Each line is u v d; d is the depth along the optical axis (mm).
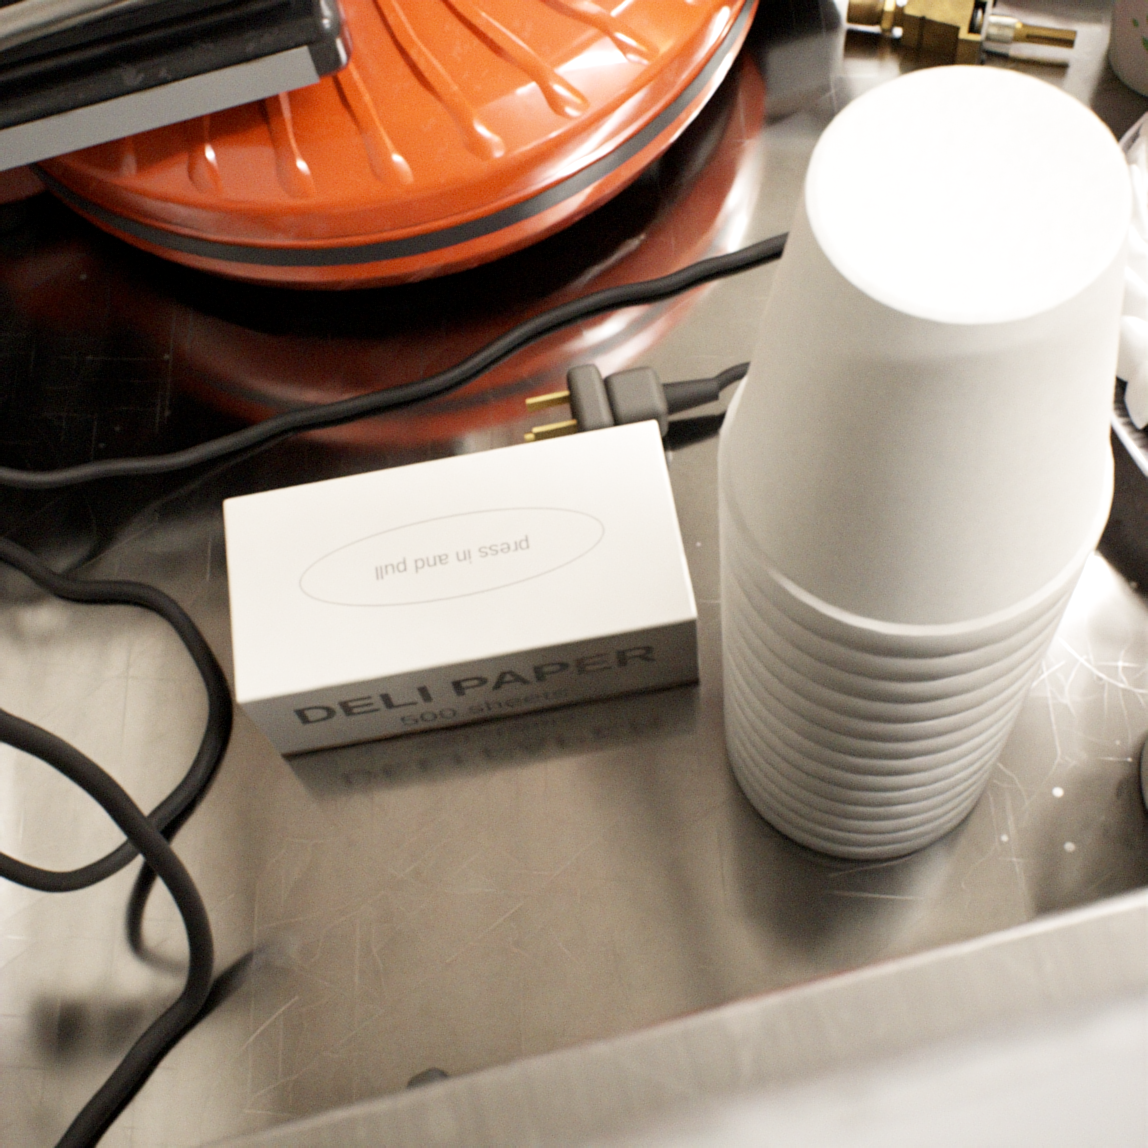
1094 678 539
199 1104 507
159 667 575
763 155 648
